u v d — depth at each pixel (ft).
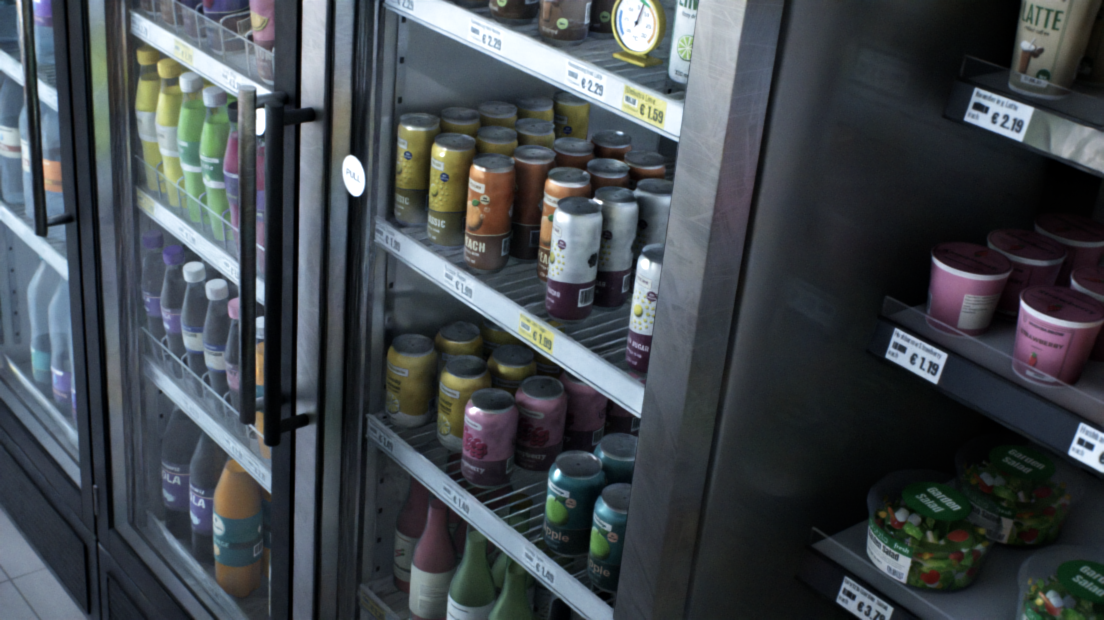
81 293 8.081
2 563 9.985
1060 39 4.107
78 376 8.402
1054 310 4.168
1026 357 4.237
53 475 9.162
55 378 9.641
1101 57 4.317
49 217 7.859
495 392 5.939
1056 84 4.175
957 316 4.443
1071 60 4.146
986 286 4.380
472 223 5.505
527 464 6.055
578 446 6.183
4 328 10.179
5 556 10.057
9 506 10.006
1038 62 4.156
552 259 5.191
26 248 10.040
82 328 8.179
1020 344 4.252
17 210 9.522
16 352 10.314
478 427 5.820
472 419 5.825
